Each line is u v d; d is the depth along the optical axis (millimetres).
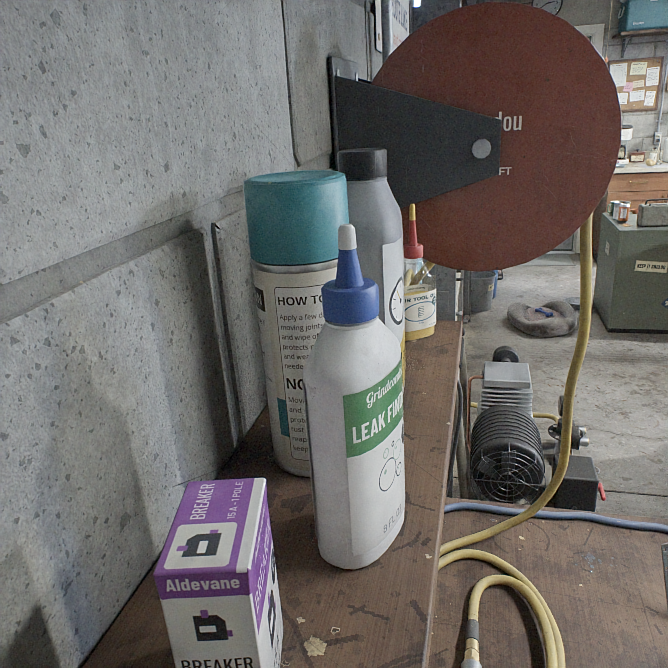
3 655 231
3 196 225
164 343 342
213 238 409
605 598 823
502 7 619
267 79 489
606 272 4075
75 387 267
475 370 3565
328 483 300
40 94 242
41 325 245
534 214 688
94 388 281
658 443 2721
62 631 264
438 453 419
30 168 238
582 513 973
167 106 338
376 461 301
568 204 675
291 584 313
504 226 702
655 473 2514
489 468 1192
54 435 255
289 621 290
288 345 367
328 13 670
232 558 208
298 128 575
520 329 4078
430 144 678
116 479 300
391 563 322
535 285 5050
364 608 295
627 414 2978
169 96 339
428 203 713
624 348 3727
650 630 771
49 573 255
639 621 784
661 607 803
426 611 291
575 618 795
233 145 428
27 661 243
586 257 715
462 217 710
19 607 238
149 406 328
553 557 902
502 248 712
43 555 251
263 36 477
